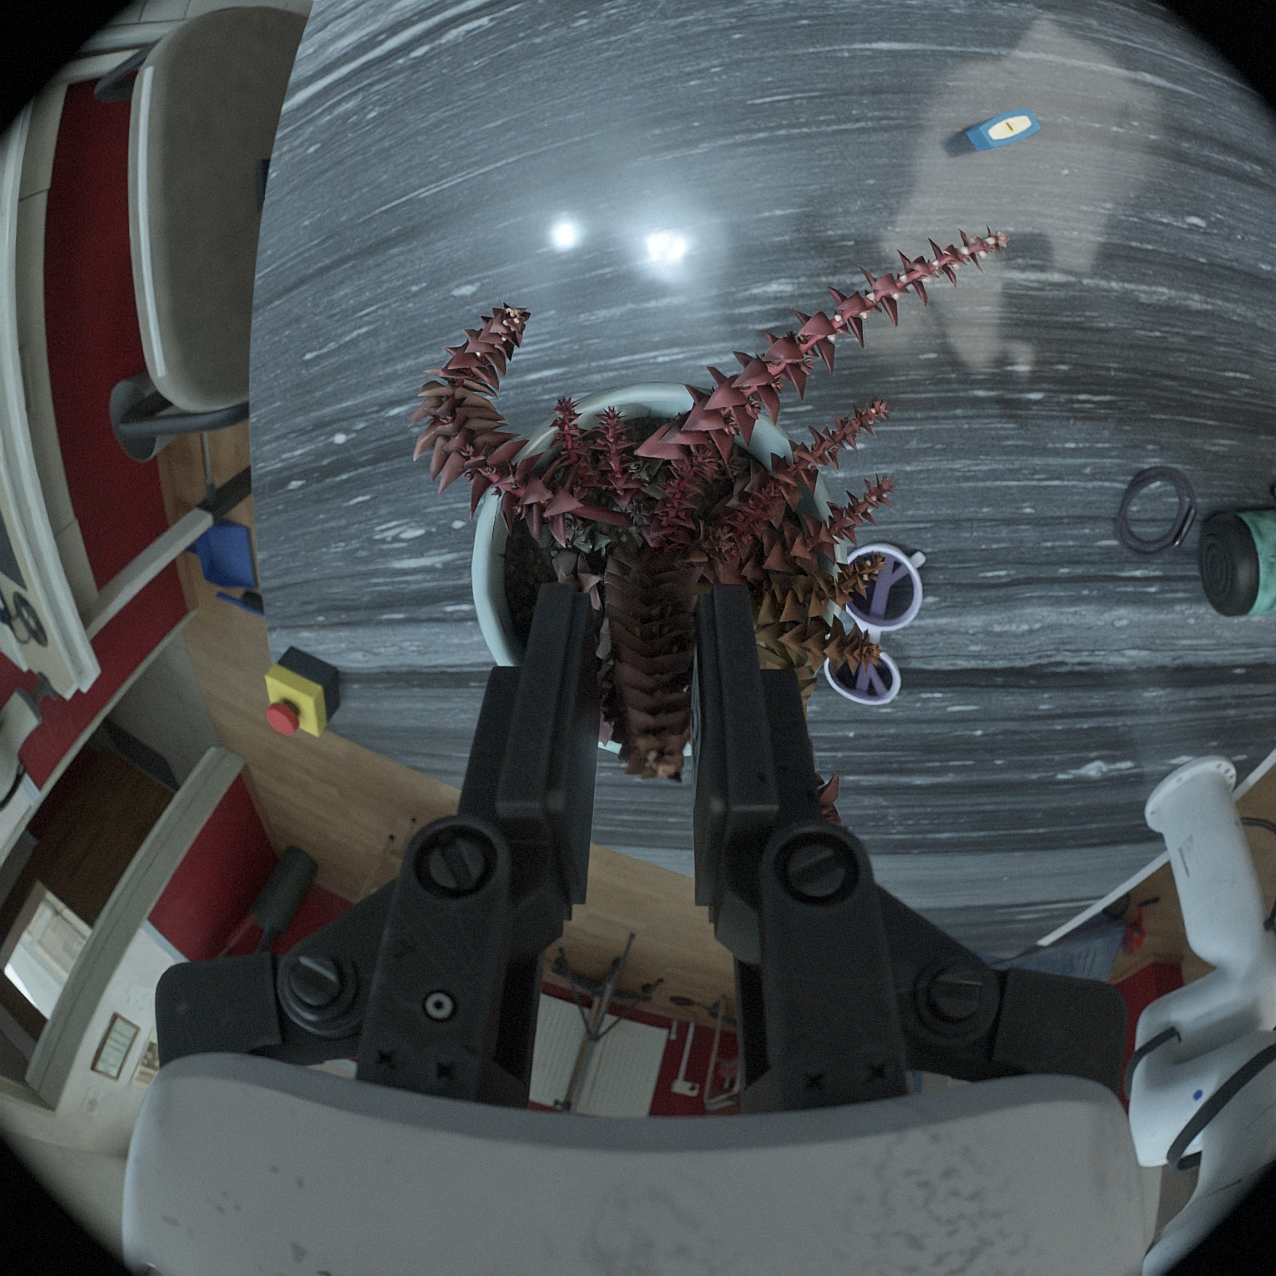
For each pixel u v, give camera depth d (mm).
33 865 2317
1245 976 298
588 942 2739
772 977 54
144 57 280
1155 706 457
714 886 81
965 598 446
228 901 2542
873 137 268
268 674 618
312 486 511
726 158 297
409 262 371
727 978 2717
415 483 488
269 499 530
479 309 388
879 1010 51
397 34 254
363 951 60
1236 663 404
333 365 432
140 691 2445
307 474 503
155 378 402
